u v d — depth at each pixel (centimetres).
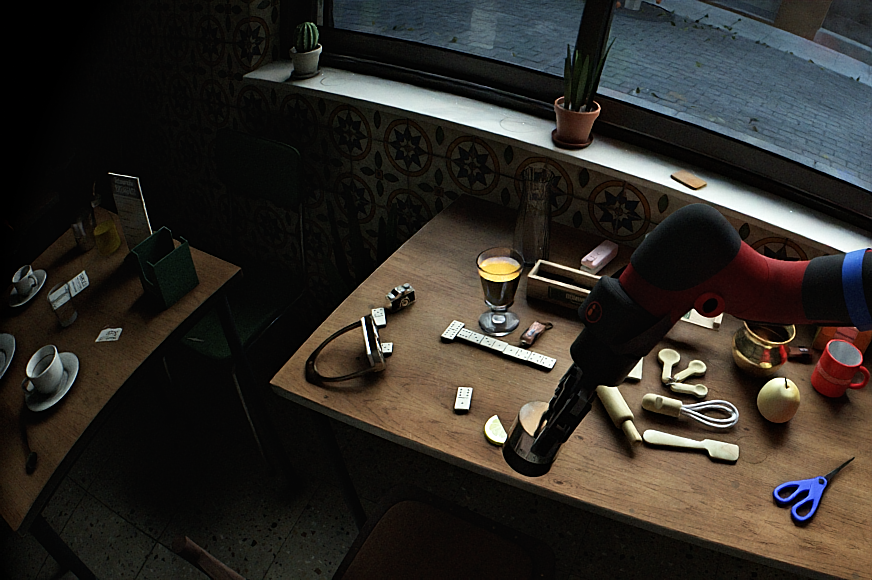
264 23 90.2
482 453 84.0
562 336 105.8
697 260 59.2
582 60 105.2
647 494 91.9
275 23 94.1
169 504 103.9
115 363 57.6
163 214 121.5
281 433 134.4
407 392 84.4
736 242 62.3
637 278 60.0
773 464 106.2
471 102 117.0
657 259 58.9
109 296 61.9
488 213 120.1
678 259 58.8
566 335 106.3
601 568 156.2
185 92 93.2
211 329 98.3
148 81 86.3
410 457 150.8
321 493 131.2
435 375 88.7
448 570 95.6
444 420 84.5
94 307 58.8
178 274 68.7
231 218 109.6
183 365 126.8
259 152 96.6
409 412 82.4
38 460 40.6
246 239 132.4
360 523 108.8
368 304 91.2
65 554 47.0
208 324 98.5
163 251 68.8
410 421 81.6
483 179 123.2
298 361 77.8
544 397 95.5
